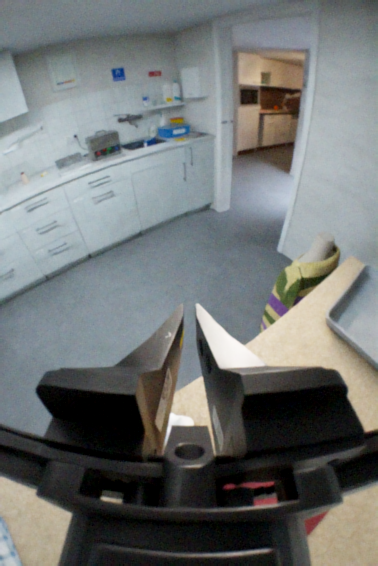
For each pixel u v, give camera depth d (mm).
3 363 1551
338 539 198
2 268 1757
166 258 2153
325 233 884
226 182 2358
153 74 1806
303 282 939
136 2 771
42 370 1495
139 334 1632
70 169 1644
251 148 4128
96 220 2003
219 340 85
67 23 876
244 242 2191
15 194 1582
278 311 1118
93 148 1696
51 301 1953
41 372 1484
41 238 1814
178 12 992
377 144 846
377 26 424
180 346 105
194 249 2196
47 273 2055
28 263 1881
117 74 1663
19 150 1693
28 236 1735
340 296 529
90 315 1798
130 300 1858
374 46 515
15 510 292
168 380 83
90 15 844
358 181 1077
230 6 860
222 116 1794
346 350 459
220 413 70
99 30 1170
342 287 588
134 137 2200
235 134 3757
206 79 1629
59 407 54
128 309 1798
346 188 1179
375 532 178
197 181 2298
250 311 1647
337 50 691
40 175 1816
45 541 253
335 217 1361
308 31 1111
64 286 2065
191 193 2363
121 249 2332
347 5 451
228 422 60
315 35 716
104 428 55
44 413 1274
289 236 1859
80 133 1898
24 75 1285
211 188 2456
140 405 50
